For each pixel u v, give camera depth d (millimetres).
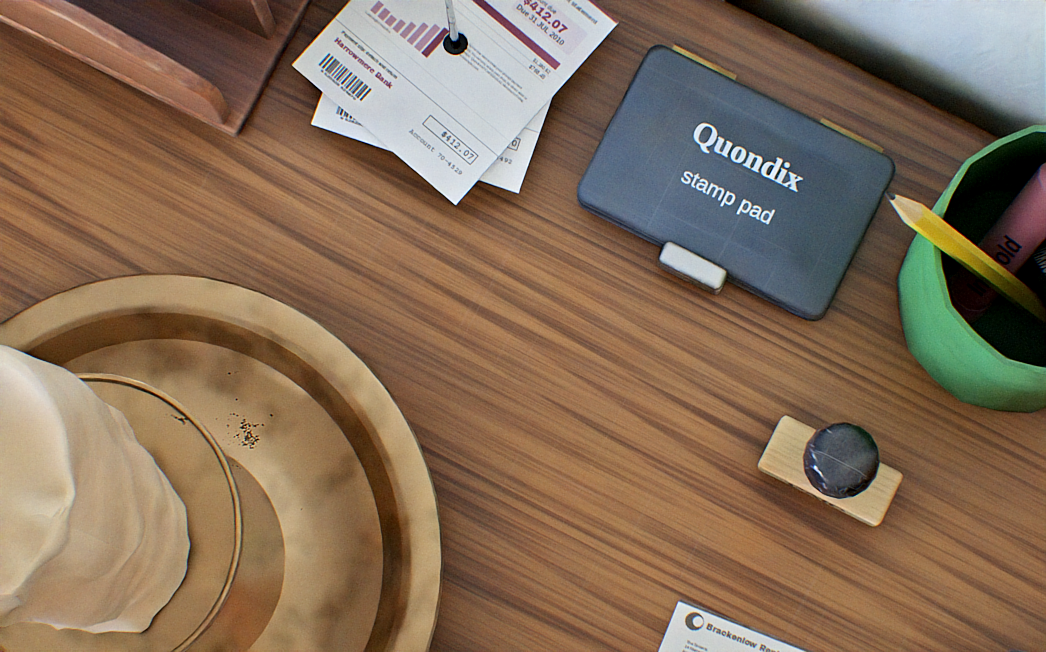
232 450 924
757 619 933
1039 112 945
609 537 938
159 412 782
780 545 937
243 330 917
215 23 958
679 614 933
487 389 946
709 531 938
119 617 758
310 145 959
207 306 916
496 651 933
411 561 903
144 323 922
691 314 949
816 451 883
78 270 954
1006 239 891
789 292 933
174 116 961
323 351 913
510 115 939
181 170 958
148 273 919
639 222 938
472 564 937
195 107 943
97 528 633
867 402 944
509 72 941
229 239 955
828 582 935
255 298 916
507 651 933
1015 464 940
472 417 945
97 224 956
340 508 922
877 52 974
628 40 963
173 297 916
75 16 897
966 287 919
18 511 596
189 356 930
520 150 939
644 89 944
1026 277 913
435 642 933
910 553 936
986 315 944
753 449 942
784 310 949
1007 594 933
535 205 955
